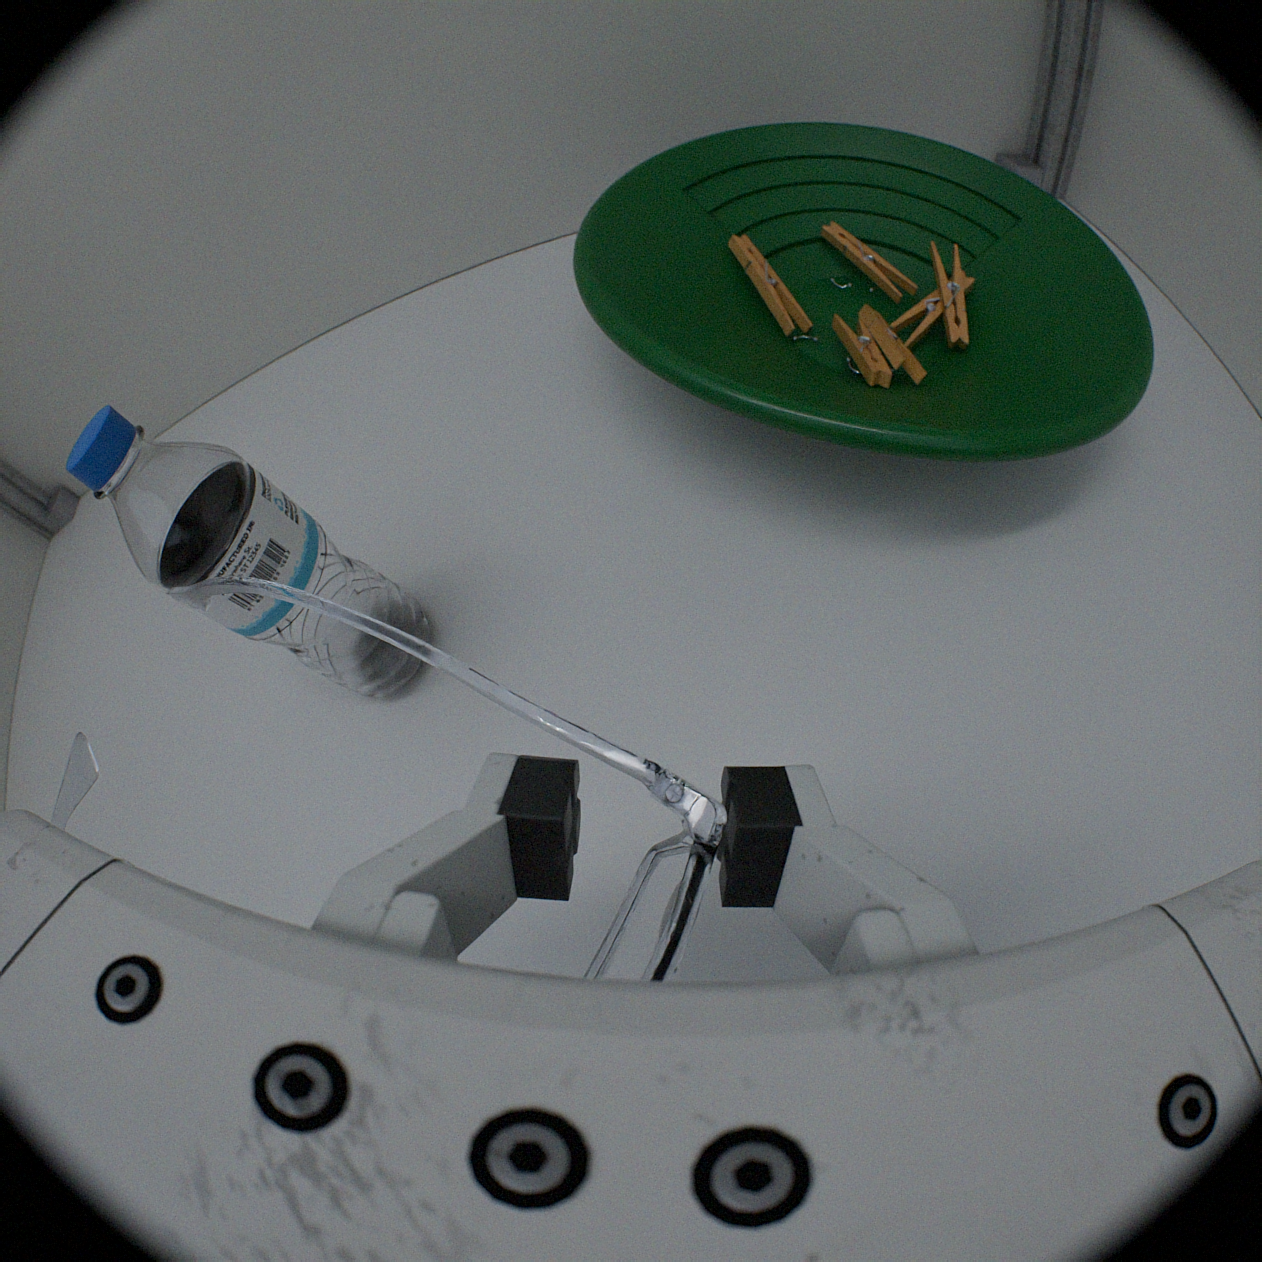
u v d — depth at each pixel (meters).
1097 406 0.182
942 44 0.256
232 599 0.174
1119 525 0.243
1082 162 0.308
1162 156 0.209
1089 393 0.193
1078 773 0.206
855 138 0.309
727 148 0.323
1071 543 0.247
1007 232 0.273
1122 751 0.203
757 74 0.304
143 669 0.347
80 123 0.156
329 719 0.294
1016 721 0.223
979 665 0.237
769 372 0.250
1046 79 0.254
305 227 0.350
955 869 0.206
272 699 0.307
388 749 0.280
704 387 0.221
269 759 0.292
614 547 0.298
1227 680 0.195
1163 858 0.177
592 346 0.362
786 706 0.250
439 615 0.304
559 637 0.285
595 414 0.337
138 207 0.257
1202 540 0.226
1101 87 0.219
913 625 0.251
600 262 0.275
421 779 0.270
